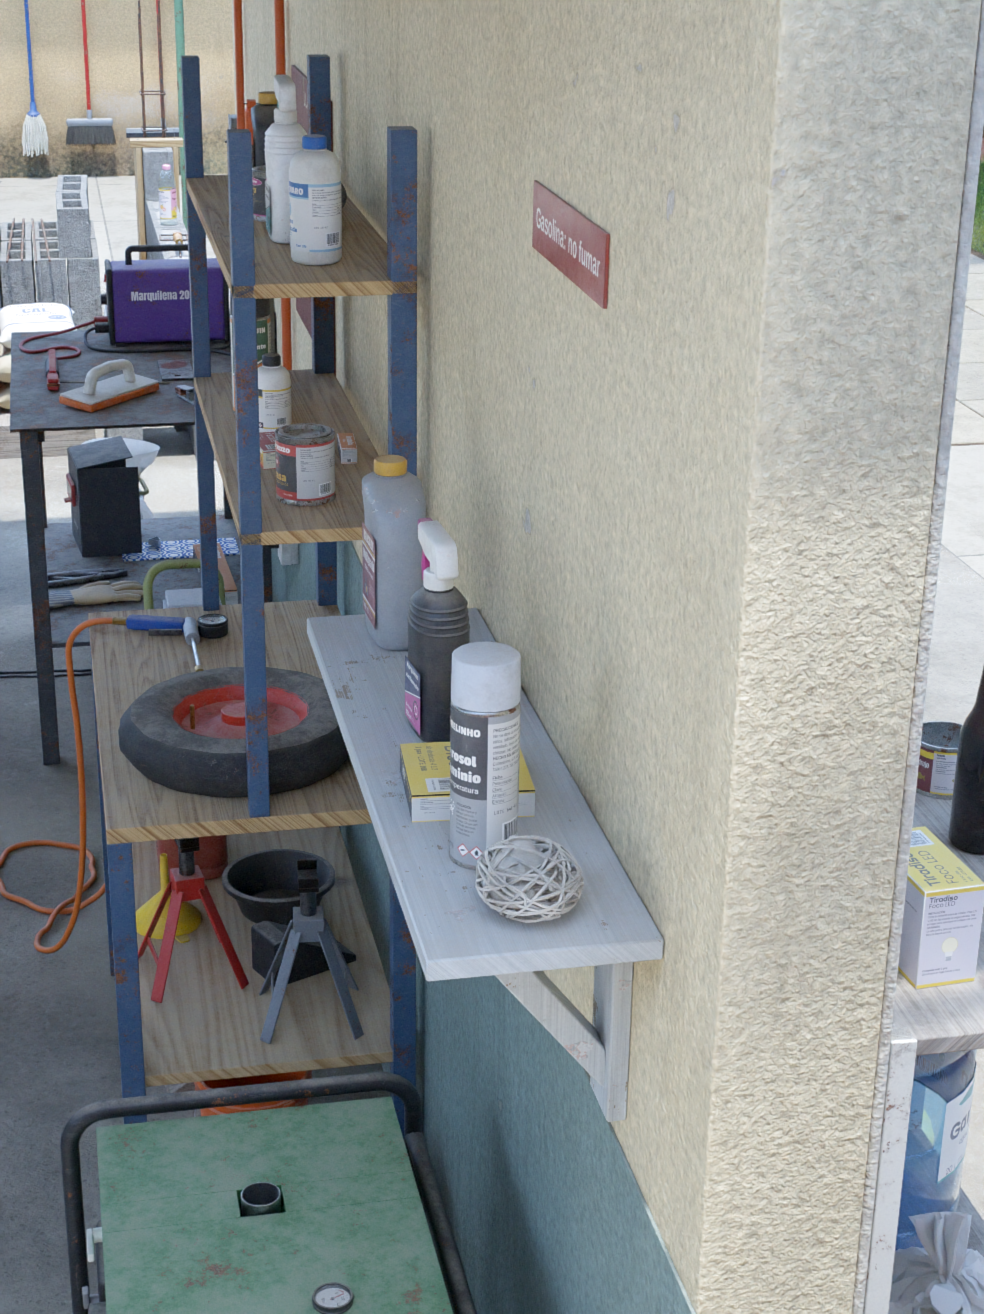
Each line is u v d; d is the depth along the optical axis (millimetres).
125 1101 2689
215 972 3531
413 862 2029
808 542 1611
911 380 1578
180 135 10963
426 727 2273
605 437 1996
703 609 1721
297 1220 2495
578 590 2141
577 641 2160
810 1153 1834
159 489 7048
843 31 1468
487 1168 2844
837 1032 1791
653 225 1793
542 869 1905
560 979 2340
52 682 4950
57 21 12482
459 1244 3115
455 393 2736
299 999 3456
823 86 1480
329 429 3058
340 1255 2436
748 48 1525
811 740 1678
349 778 3233
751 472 1582
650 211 1799
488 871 1912
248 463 2898
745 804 1688
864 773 1700
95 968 4156
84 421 4754
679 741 1815
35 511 4788
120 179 12778
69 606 5142
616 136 1890
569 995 2301
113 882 3095
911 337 1565
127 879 3097
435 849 2055
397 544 2476
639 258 1842
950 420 1598
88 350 5366
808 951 1754
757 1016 1768
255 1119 2685
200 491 3801
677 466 1768
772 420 1567
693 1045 1832
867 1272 1913
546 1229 2483
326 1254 2437
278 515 3009
